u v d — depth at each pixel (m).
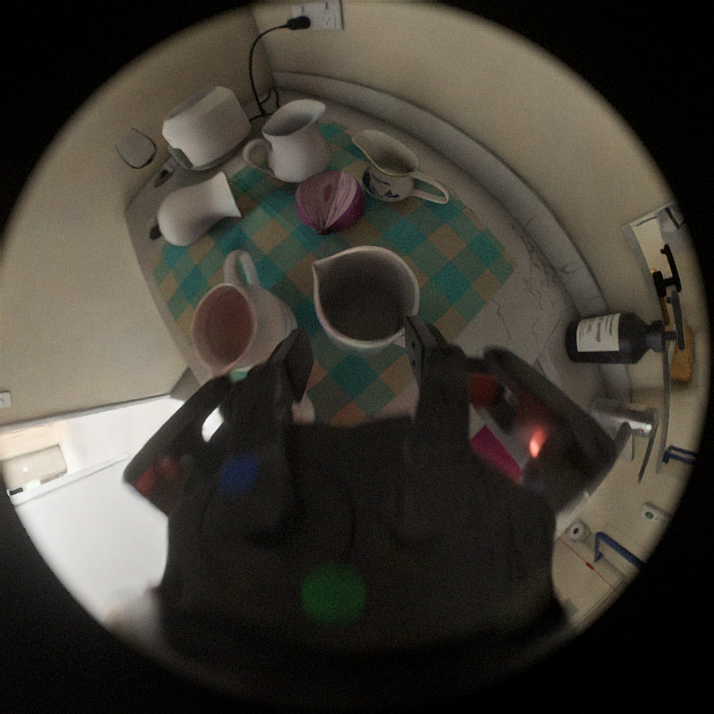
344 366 0.230
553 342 0.219
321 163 0.200
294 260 0.232
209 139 0.175
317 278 0.132
